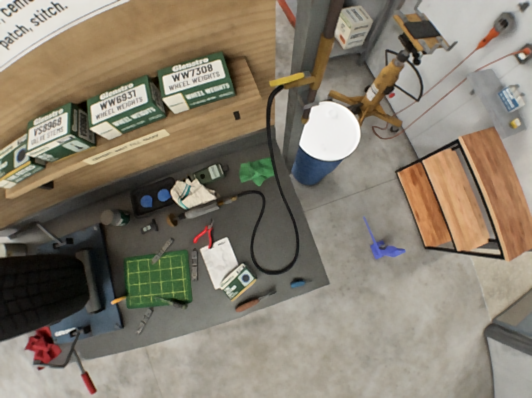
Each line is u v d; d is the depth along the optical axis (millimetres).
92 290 663
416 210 1600
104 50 285
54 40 232
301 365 1426
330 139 1033
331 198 1676
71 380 1373
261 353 1446
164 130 370
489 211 931
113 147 363
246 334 1474
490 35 784
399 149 1762
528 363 949
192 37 326
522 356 1021
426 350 1427
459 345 1424
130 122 346
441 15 1041
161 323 697
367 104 1562
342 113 1063
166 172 777
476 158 959
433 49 856
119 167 635
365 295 1524
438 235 1549
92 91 345
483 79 886
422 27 919
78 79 309
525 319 1206
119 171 658
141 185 800
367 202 1668
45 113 314
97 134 369
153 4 252
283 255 744
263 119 676
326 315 1498
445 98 1276
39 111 326
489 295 1497
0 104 265
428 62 1290
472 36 925
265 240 755
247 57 409
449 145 1085
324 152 1019
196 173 777
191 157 734
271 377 1410
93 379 1384
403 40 967
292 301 1521
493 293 1499
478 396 1311
